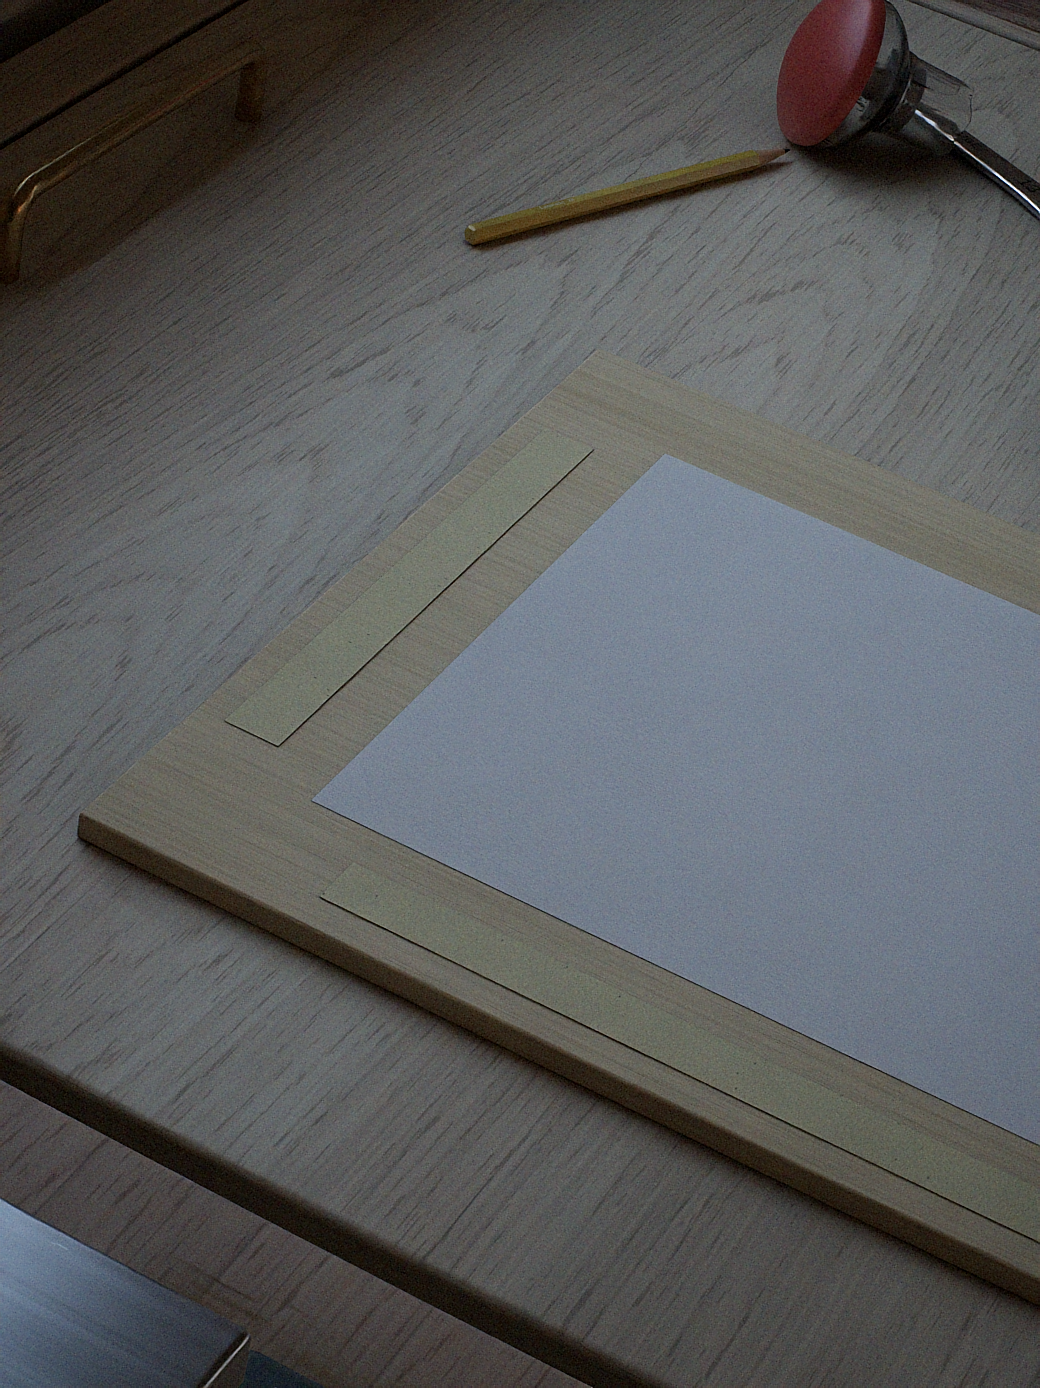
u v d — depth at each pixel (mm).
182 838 900
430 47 1323
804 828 949
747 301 1202
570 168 1261
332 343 1131
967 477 1132
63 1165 727
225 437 1075
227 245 1172
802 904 921
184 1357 560
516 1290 801
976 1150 854
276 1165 821
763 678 1003
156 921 885
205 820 908
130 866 901
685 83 1336
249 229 1184
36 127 1228
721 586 1038
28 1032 843
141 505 1036
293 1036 859
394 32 1329
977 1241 828
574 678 987
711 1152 851
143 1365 557
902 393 1169
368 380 1116
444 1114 846
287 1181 817
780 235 1246
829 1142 847
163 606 997
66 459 1050
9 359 1090
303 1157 825
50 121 1224
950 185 1304
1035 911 936
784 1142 845
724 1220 832
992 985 907
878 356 1187
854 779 971
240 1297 705
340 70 1294
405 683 972
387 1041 864
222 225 1183
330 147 1242
